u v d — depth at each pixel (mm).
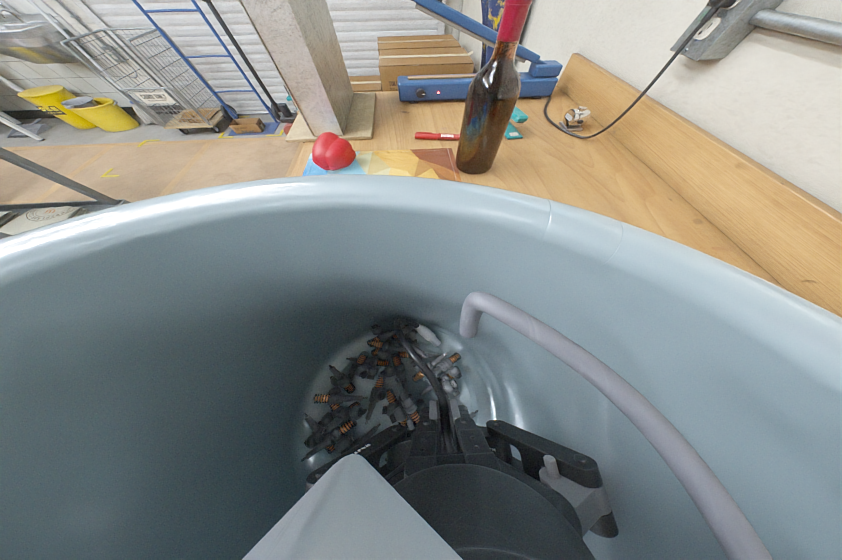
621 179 465
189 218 74
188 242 81
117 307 86
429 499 62
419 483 69
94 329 86
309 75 432
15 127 2016
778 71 318
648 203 422
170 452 129
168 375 120
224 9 1717
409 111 655
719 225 382
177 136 2182
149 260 80
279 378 204
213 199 75
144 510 116
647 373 84
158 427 123
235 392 164
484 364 258
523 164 498
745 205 349
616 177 468
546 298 98
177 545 122
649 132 479
